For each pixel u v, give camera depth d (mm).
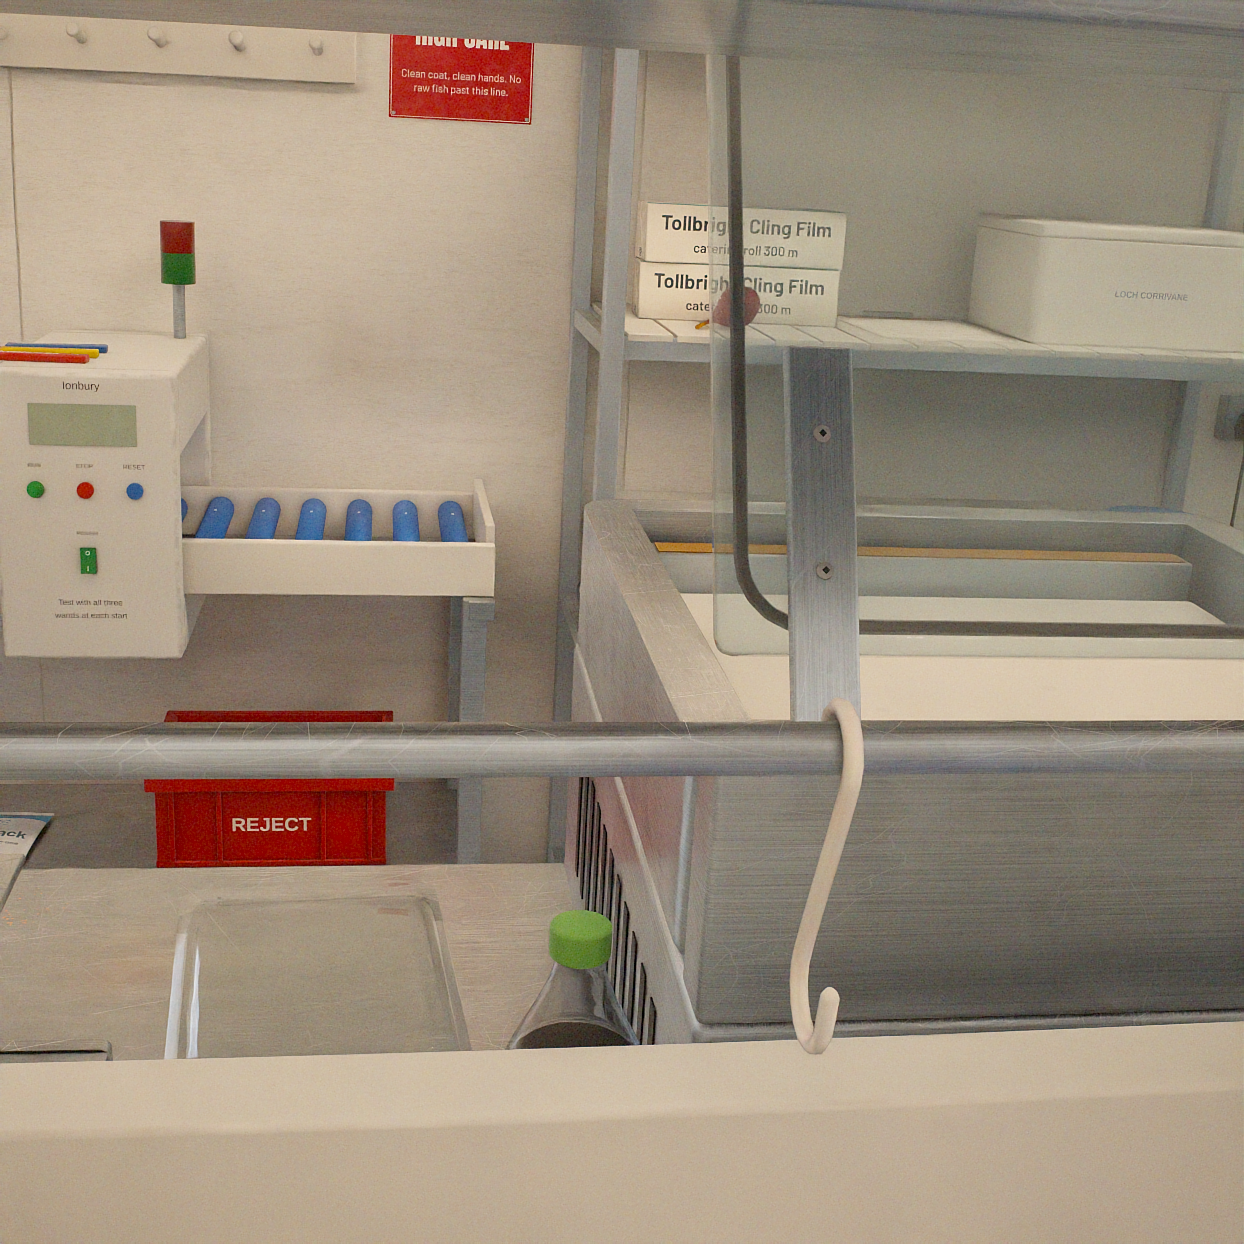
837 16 374
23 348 2333
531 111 2659
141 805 2810
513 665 2956
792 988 478
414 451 2808
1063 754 441
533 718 2994
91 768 401
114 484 2273
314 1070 552
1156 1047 596
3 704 2836
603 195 2722
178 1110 525
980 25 374
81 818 2744
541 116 2667
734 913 672
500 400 2803
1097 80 582
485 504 2578
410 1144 530
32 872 1259
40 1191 515
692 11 385
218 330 2695
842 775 428
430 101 2630
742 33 452
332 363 2740
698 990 683
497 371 2787
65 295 2640
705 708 753
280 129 2612
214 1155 520
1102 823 682
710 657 828
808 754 429
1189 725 450
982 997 701
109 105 2561
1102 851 686
